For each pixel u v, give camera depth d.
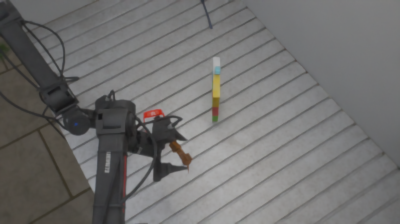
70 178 1.904
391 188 1.109
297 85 1.272
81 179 1.900
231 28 1.389
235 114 1.243
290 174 1.134
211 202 1.103
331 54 1.134
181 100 1.259
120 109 0.753
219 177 1.136
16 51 0.932
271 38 1.363
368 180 1.121
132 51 1.359
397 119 1.034
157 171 0.847
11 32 0.919
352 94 1.145
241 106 1.242
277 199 1.103
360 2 0.936
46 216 1.823
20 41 0.931
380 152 1.158
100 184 0.673
